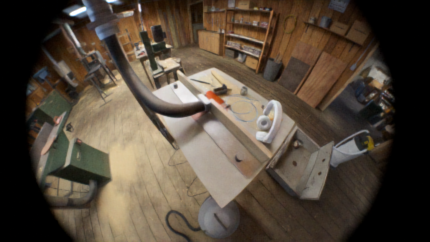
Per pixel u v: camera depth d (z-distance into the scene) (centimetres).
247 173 33.4
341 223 45.1
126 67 38.7
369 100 184.5
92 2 14.2
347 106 188.8
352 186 68.1
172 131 46.6
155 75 116.9
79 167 57.6
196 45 476.7
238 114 52.9
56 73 159.2
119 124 156.2
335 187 76.8
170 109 39.2
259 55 229.8
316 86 159.1
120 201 80.4
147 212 78.6
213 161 37.9
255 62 246.2
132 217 71.8
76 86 235.2
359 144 58.4
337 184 78.4
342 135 128.5
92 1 13.9
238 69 278.0
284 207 79.0
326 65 127.0
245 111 54.0
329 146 78.2
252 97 61.7
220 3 237.5
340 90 123.1
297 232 57.5
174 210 82.3
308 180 74.1
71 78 210.6
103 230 52.8
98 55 173.2
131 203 81.9
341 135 128.7
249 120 50.1
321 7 80.7
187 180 106.0
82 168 60.7
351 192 63.6
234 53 289.0
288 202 81.6
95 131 143.8
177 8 344.2
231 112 53.8
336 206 61.0
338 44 92.6
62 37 130.1
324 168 64.2
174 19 372.9
